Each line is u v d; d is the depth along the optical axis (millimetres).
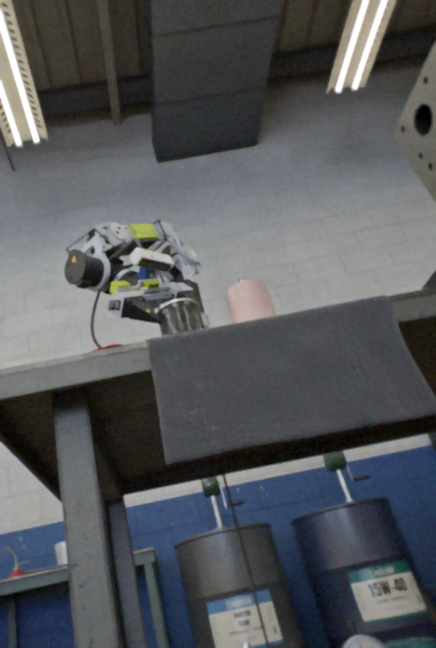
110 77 4831
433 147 678
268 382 669
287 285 4244
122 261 1028
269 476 3489
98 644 601
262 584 2657
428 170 697
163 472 1307
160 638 2572
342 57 3832
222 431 640
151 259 936
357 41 3706
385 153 4939
